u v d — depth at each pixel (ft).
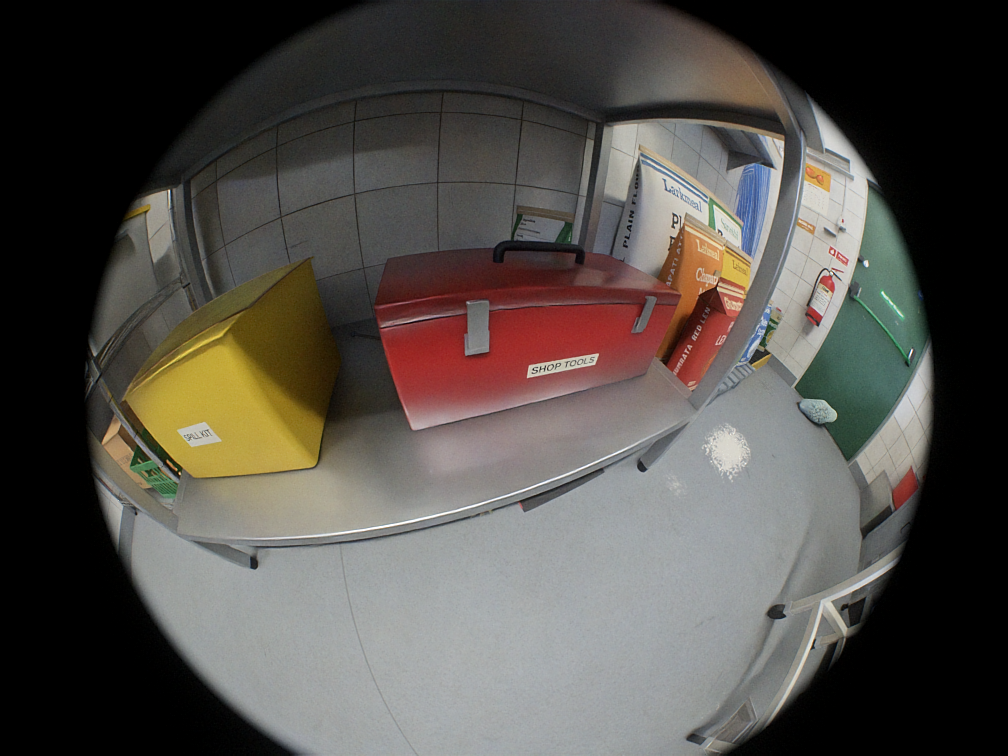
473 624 1.050
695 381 1.879
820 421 2.318
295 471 0.815
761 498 1.611
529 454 1.036
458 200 1.541
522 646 0.951
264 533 0.563
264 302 0.549
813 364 2.790
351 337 1.611
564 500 1.753
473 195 1.548
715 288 1.348
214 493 0.560
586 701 0.585
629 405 1.297
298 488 0.763
